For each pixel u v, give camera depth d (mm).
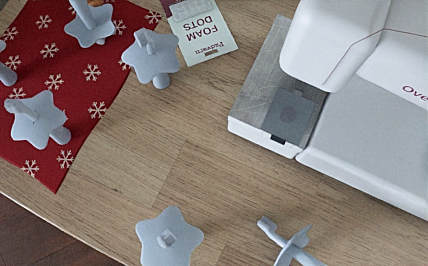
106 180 542
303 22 318
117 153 553
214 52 598
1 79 554
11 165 545
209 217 531
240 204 536
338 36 311
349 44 313
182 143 558
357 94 497
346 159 473
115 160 550
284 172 549
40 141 453
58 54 594
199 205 535
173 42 490
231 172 548
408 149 478
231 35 605
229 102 576
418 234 525
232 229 526
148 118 568
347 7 309
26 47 598
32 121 455
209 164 551
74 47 598
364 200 539
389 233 526
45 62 591
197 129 564
